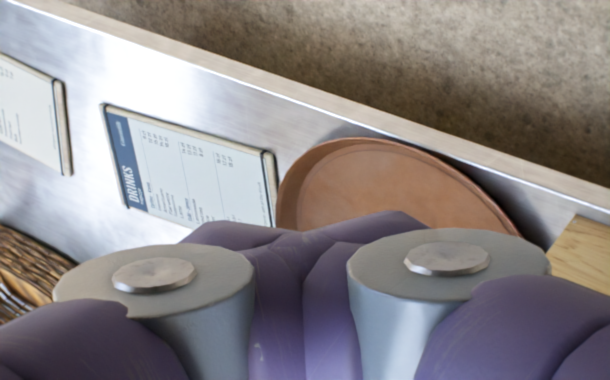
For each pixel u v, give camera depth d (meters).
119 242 1.466
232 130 1.220
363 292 0.103
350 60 1.427
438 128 1.403
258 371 0.107
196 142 1.254
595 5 1.188
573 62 1.241
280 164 1.205
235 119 1.208
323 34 1.430
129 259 0.114
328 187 1.172
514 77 1.296
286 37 1.469
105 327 0.098
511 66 1.291
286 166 1.201
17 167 1.512
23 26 1.337
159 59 1.227
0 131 1.475
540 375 0.089
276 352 0.107
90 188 1.438
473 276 0.104
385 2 1.346
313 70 1.473
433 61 1.352
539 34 1.247
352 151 1.126
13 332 0.097
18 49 1.367
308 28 1.439
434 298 0.099
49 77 1.356
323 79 1.471
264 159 1.204
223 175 1.258
